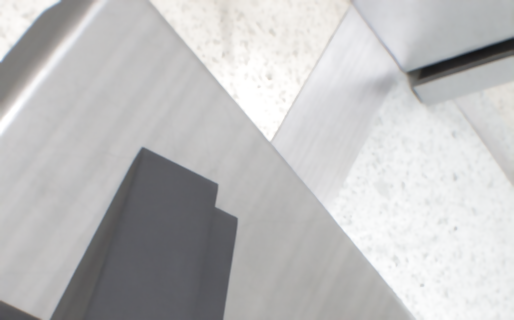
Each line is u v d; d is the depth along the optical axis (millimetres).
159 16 230
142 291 51
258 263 238
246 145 241
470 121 1951
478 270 1894
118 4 222
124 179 66
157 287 52
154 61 226
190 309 52
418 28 1738
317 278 251
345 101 1705
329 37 1706
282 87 1609
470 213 1904
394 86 1805
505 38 1668
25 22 1306
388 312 267
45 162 204
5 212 196
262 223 241
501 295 1935
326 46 1697
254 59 1577
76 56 212
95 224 209
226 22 1549
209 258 59
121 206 57
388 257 1720
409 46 1777
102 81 216
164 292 52
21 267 196
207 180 63
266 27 1606
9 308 59
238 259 234
